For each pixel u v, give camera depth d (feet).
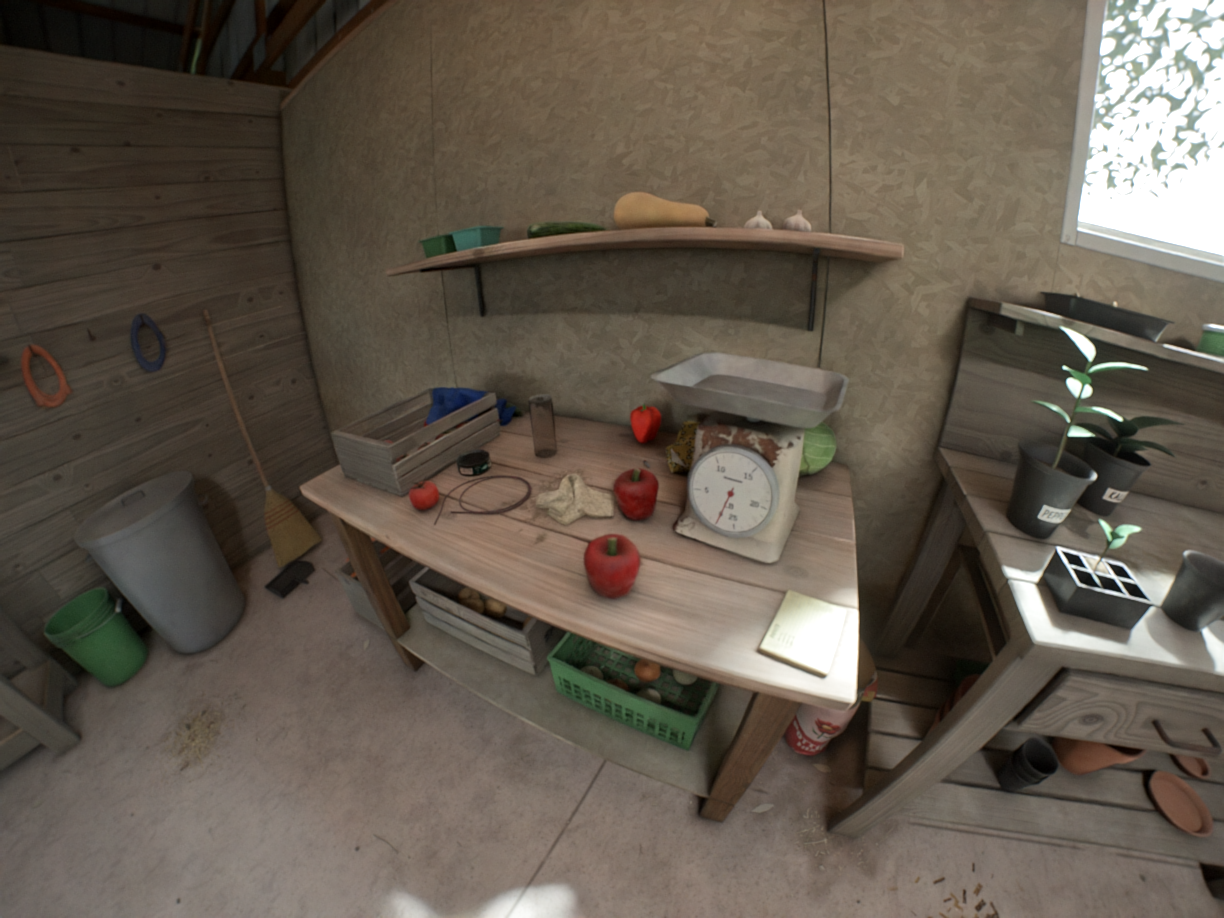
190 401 4.409
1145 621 0.886
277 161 4.491
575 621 1.817
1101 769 1.583
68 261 2.332
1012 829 1.530
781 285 2.771
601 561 1.787
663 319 3.329
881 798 1.907
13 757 1.488
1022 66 1.186
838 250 1.885
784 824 2.549
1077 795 1.514
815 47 1.760
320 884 1.882
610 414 3.988
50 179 1.863
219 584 4.133
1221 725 0.616
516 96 2.831
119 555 2.757
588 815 2.797
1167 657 0.722
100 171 2.306
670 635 1.714
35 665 2.222
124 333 3.234
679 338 3.343
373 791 2.776
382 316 4.919
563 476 3.047
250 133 3.874
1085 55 0.950
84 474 3.000
